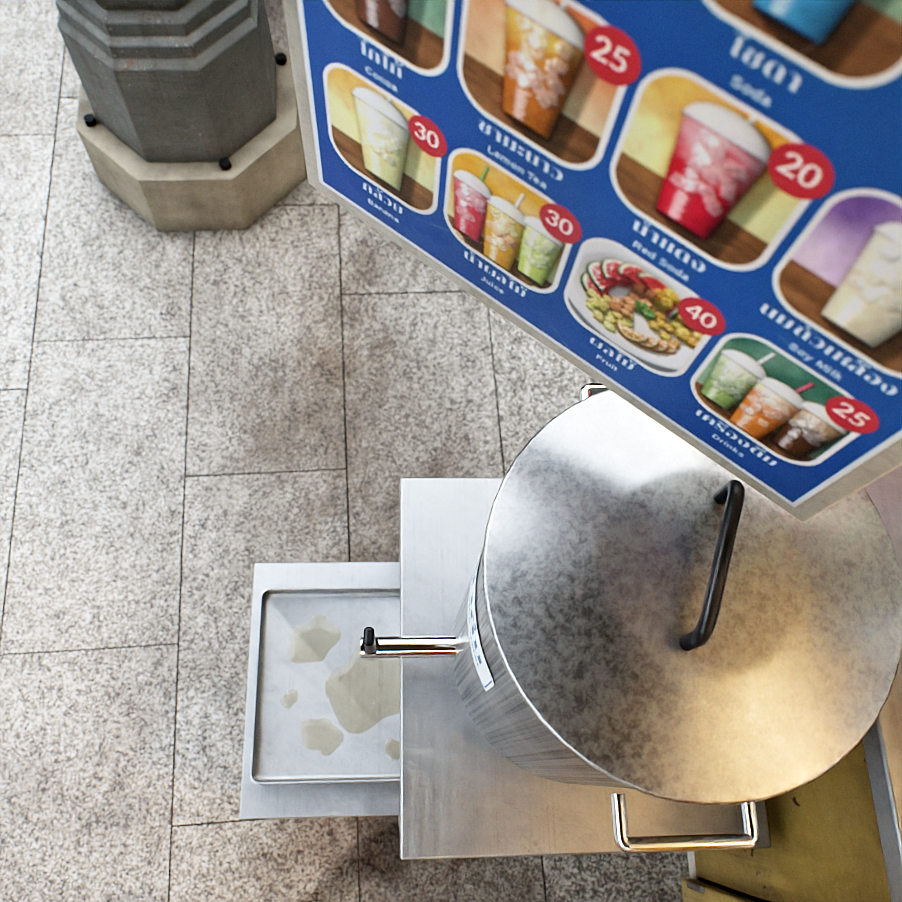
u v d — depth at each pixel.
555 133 0.381
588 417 0.586
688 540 0.545
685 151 0.342
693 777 0.509
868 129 0.285
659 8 0.299
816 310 0.364
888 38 0.258
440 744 0.879
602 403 0.592
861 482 0.439
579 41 0.333
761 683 0.520
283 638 1.205
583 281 0.455
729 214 0.353
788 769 0.515
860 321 0.354
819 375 0.395
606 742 0.512
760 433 0.461
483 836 0.851
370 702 1.182
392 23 0.392
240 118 1.594
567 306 0.483
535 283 0.486
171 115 1.518
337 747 1.159
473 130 0.415
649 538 0.545
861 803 0.738
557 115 0.371
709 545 0.545
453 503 0.970
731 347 0.420
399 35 0.396
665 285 0.415
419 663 0.906
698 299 0.407
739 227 0.355
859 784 0.741
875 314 0.346
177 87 1.460
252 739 1.132
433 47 0.387
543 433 0.582
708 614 0.494
